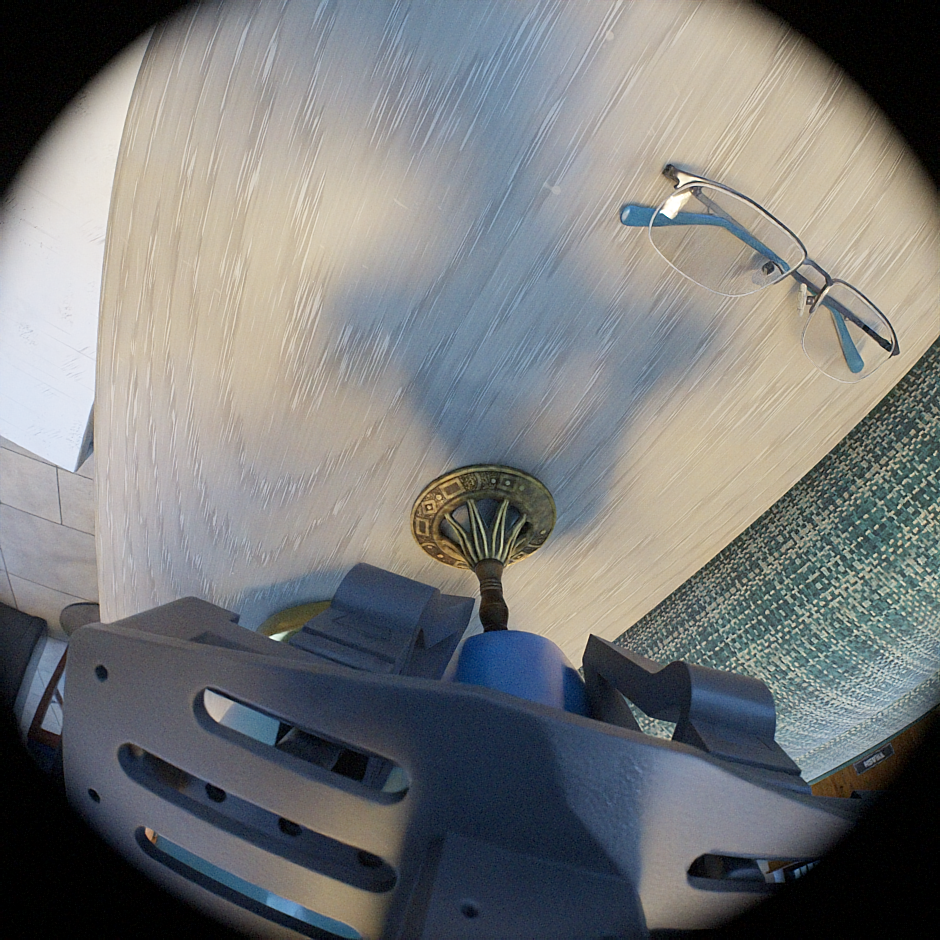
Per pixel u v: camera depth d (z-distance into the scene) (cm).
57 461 34.4
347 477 21.3
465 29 11.6
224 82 11.9
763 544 26.0
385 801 5.7
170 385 17.8
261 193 14.0
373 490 21.9
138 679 6.1
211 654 6.0
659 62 12.3
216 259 15.1
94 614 151.0
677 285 16.7
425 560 25.2
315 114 12.7
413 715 5.6
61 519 125.4
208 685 6.0
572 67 12.4
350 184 14.0
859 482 22.1
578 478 22.2
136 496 21.3
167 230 14.3
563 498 23.0
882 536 20.7
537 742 5.4
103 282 15.2
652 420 20.4
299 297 16.1
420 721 5.6
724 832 5.1
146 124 12.3
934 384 19.6
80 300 26.9
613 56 12.2
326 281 15.9
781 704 25.0
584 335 17.7
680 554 26.3
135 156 12.8
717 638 27.0
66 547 132.8
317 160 13.5
